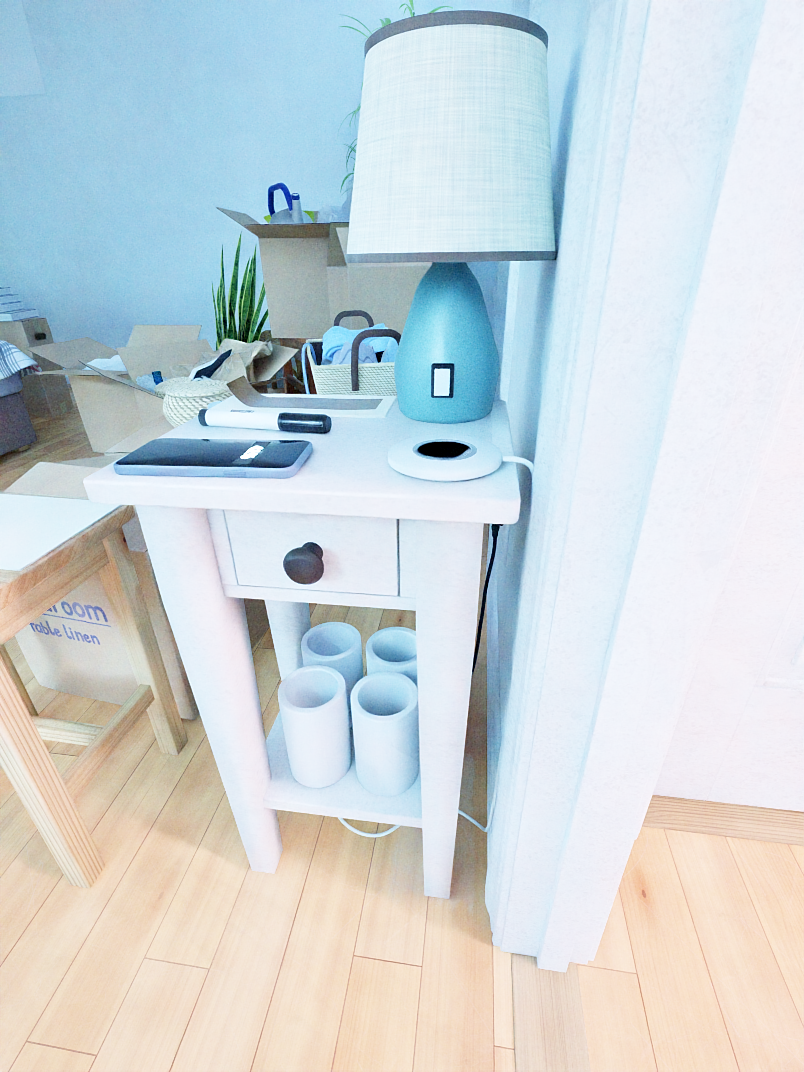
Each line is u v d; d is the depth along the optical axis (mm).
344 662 662
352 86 2559
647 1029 550
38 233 3093
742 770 731
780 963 599
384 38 379
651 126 239
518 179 397
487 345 497
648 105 236
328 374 1047
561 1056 530
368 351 1076
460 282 475
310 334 2055
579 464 320
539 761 450
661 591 341
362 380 1068
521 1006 565
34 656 956
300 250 1915
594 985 583
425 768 541
